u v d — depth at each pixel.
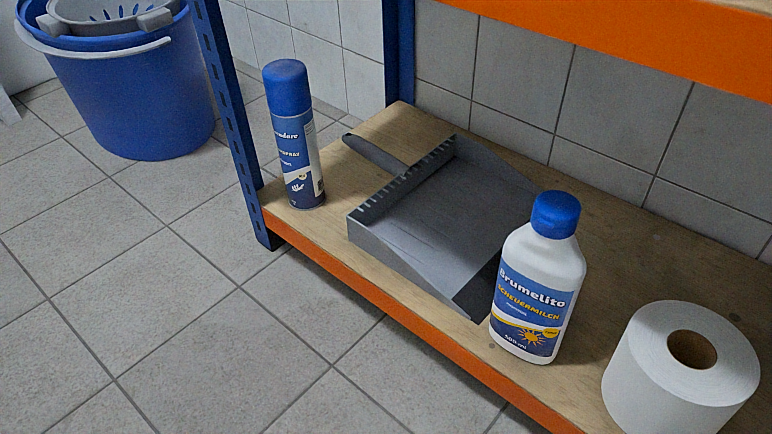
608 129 0.738
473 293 0.652
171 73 0.929
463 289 0.654
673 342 0.513
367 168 0.843
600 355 0.591
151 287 0.811
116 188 0.983
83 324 0.765
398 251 0.708
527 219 0.743
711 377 0.463
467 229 0.733
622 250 0.702
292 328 0.749
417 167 0.781
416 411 0.655
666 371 0.469
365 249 0.711
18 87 1.238
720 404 0.446
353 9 0.953
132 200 0.957
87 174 1.016
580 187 0.794
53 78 1.288
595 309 0.636
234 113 0.672
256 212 0.804
